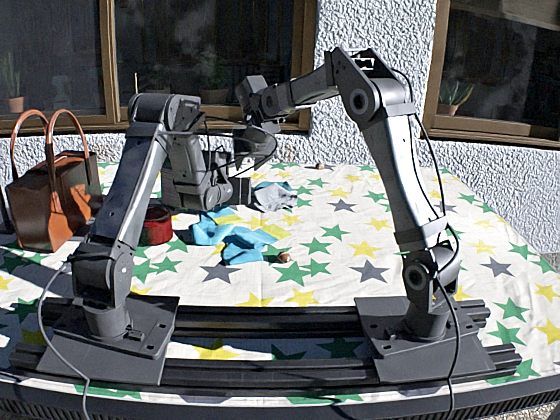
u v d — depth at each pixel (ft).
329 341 2.066
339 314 2.111
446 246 1.785
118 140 4.749
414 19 4.232
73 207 2.878
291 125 4.817
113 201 1.794
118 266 1.654
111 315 1.693
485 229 3.278
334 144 4.894
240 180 3.220
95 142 4.741
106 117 4.650
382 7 4.171
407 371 1.681
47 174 2.636
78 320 1.835
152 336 1.795
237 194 3.239
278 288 2.483
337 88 1.919
